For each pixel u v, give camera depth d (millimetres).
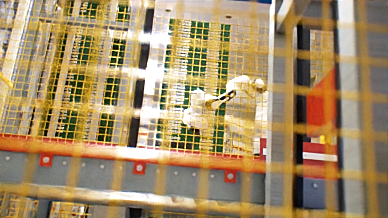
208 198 1546
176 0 16428
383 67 838
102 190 1566
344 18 921
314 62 20207
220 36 3941
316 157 2605
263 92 2798
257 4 16246
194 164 1577
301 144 1528
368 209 744
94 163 1556
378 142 786
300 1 1441
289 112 492
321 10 1708
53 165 1543
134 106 2658
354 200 781
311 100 1508
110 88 3695
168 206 2436
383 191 757
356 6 880
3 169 1525
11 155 1543
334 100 1282
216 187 1560
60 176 1532
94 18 3903
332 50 19472
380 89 822
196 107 2736
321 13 1703
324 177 2575
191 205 455
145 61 2764
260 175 1586
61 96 3589
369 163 480
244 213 451
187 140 3593
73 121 3575
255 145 2950
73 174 451
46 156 1547
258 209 459
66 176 1533
